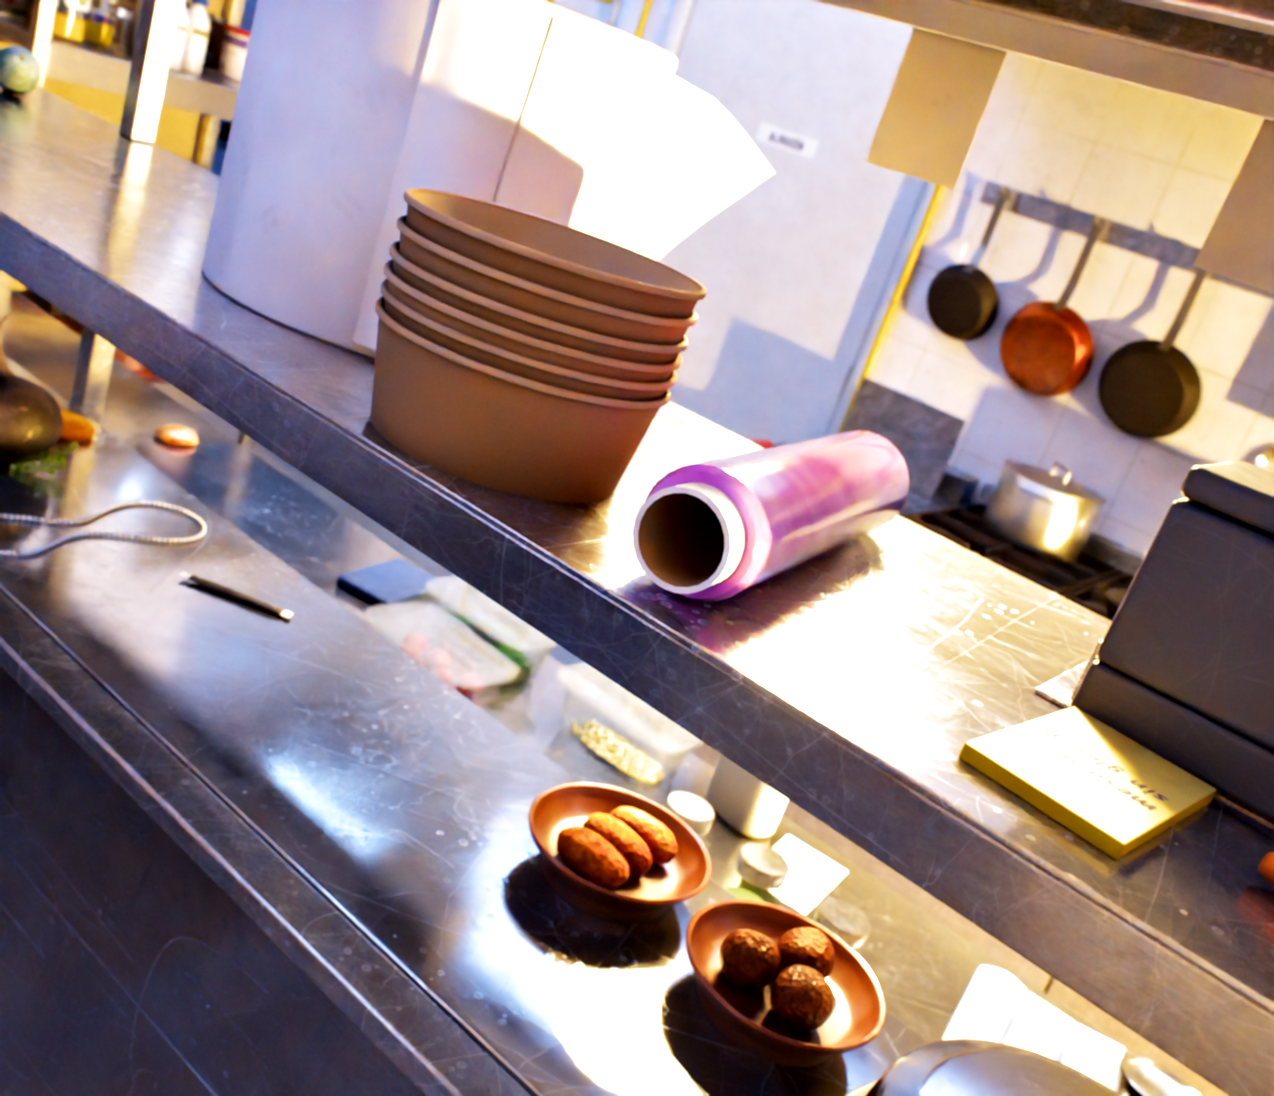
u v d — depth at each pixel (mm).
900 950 1186
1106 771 544
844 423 3333
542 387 627
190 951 833
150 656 999
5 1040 1002
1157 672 589
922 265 3220
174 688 967
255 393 720
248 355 742
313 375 747
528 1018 755
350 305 820
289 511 1705
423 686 1101
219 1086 824
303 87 795
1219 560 569
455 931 808
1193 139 2812
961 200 3144
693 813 1109
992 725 574
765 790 1268
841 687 557
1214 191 2795
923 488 3047
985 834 476
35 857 949
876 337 3260
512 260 609
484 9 757
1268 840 553
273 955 777
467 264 614
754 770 535
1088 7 797
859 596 692
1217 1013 429
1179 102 2823
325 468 689
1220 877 499
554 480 663
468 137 780
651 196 908
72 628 1000
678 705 557
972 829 478
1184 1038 437
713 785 1322
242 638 1076
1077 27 793
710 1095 744
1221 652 572
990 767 516
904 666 609
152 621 1052
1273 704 560
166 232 992
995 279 3108
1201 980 432
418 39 765
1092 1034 1149
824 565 725
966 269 3070
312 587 1215
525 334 618
